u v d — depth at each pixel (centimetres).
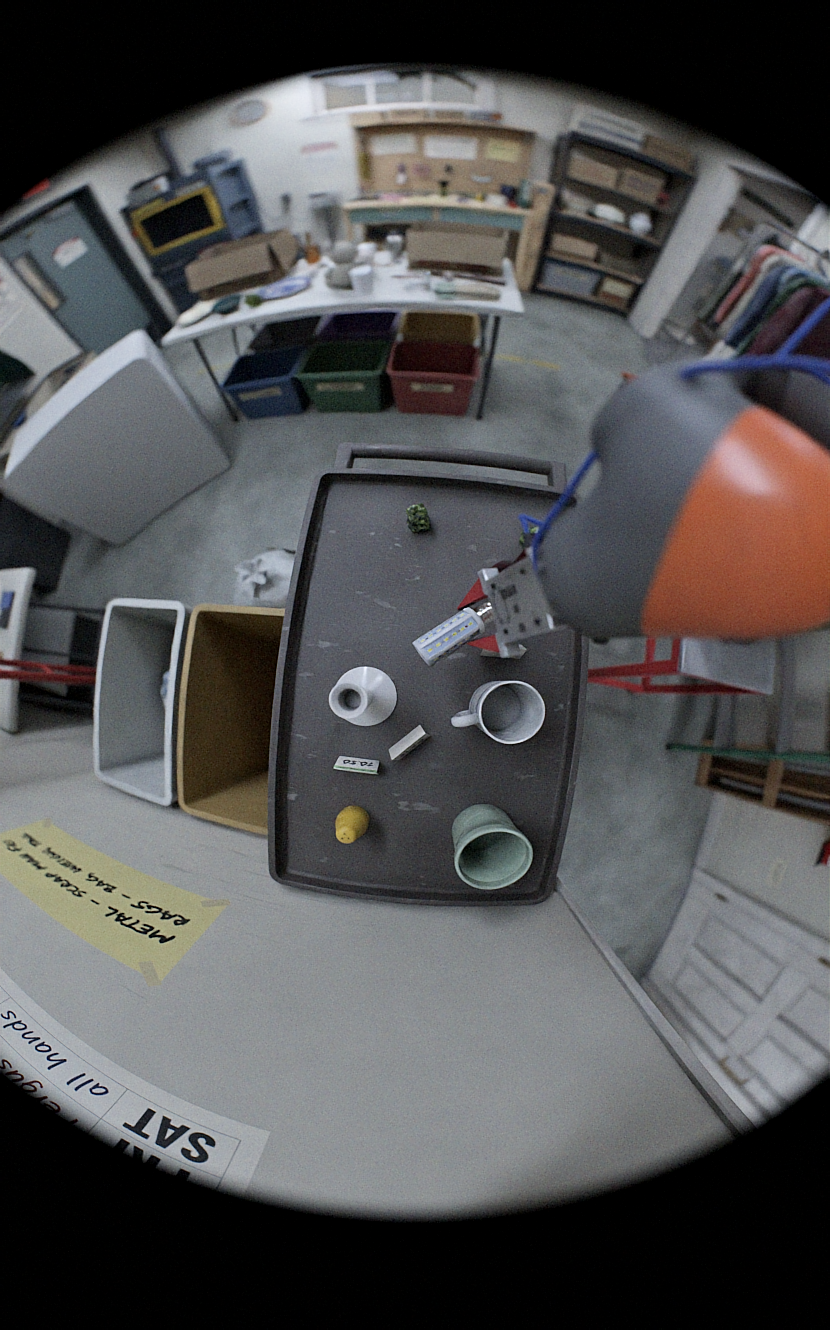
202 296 83.4
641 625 16.8
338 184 81.5
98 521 121.6
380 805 48.3
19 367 61.0
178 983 18.2
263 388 131.3
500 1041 17.0
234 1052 11.4
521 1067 12.8
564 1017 19.3
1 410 66.5
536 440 153.4
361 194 91.4
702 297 122.7
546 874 45.0
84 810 47.4
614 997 20.8
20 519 104.0
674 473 10.5
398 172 71.6
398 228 138.5
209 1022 14.3
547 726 49.6
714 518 9.7
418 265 83.8
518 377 160.5
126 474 111.5
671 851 125.3
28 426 65.2
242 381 139.8
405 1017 21.2
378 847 47.3
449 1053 15.7
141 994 14.0
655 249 90.3
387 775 48.9
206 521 148.7
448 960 32.1
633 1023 15.4
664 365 10.0
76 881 26.5
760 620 10.0
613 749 133.4
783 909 56.4
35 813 36.4
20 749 58.6
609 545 15.5
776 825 81.8
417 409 151.8
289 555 121.6
